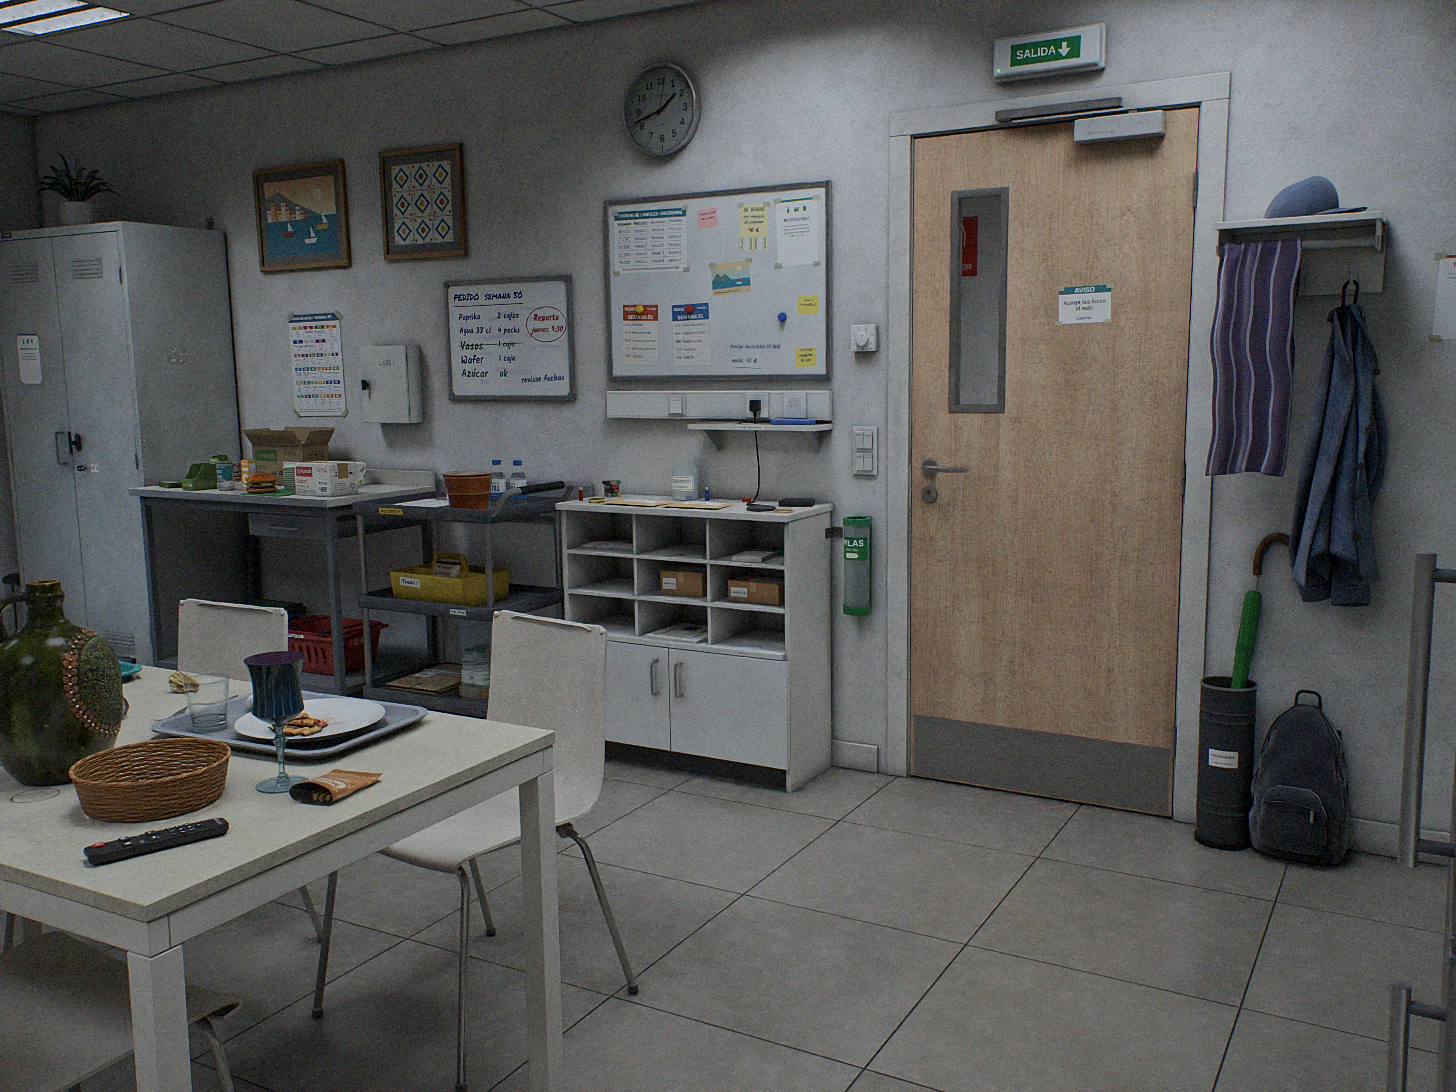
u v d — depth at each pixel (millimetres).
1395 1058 1535
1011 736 4007
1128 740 3827
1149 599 3741
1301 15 3356
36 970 2017
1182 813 3765
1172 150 3551
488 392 4863
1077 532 3820
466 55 4716
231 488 4956
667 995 2787
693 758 4277
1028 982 2823
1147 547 3724
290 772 2014
